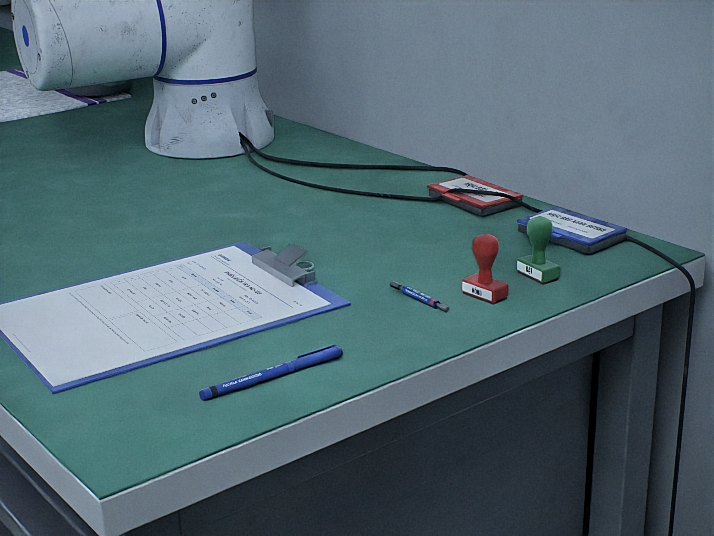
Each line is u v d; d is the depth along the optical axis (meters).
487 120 1.526
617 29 1.313
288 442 0.951
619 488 1.363
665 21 1.258
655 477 1.449
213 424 0.944
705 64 1.231
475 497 1.270
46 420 0.957
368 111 1.730
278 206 1.460
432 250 1.301
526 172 1.493
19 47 1.607
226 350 1.073
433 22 1.561
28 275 1.262
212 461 0.905
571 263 1.253
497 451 1.271
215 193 1.517
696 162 1.273
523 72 1.450
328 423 0.974
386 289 1.199
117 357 1.057
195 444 0.915
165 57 1.607
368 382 1.006
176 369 1.039
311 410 0.962
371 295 1.185
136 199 1.502
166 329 1.111
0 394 1.003
